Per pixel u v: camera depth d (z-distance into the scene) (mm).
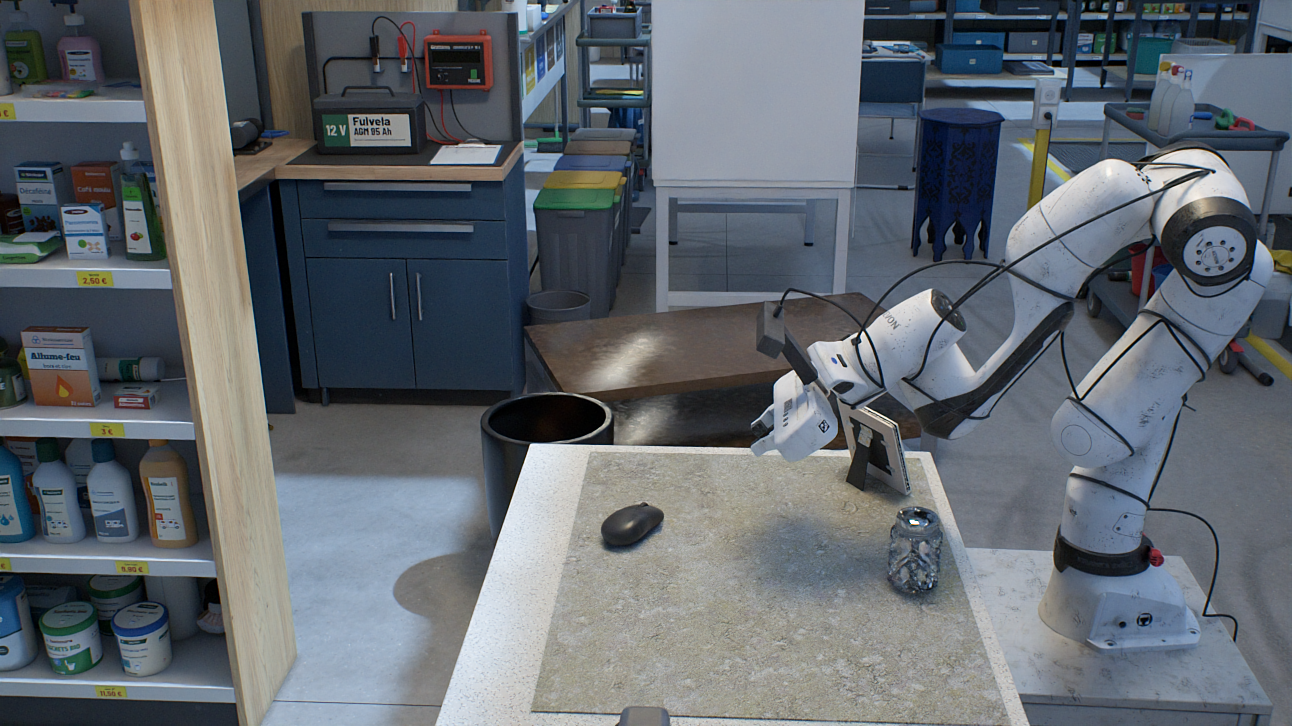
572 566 1678
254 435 2744
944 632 1528
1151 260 4613
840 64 4612
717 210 6400
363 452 4143
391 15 4385
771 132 4718
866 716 1375
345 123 4258
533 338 3893
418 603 3277
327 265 4285
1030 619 1824
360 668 3007
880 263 6157
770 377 3640
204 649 2844
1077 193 1496
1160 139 4462
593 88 7853
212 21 2479
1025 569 1956
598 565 1680
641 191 7596
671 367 3658
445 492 3871
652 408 4075
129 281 2361
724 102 4685
